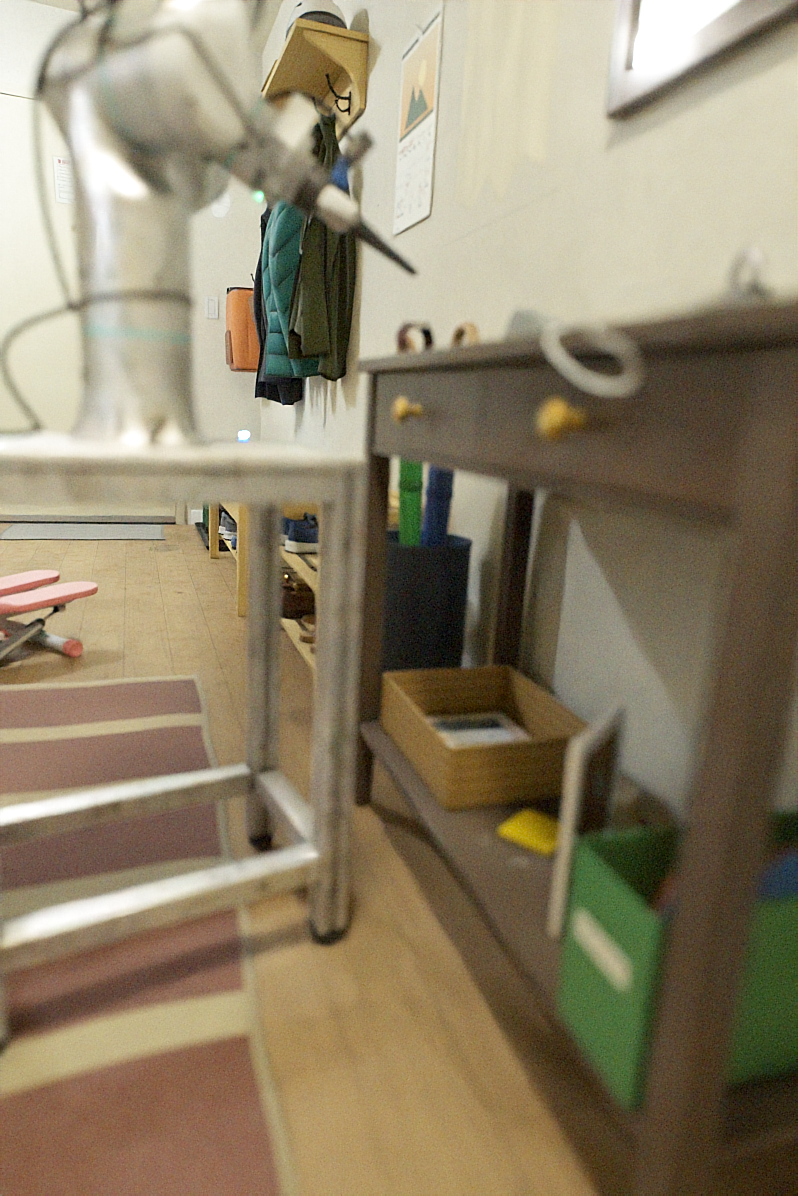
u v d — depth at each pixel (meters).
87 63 0.775
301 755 1.624
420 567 1.524
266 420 4.267
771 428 0.473
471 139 1.662
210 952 1.026
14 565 3.194
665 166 1.075
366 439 1.282
